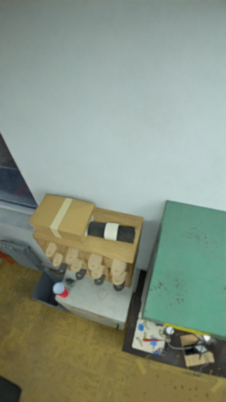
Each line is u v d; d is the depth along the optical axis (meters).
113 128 0.755
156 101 0.629
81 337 2.141
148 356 1.307
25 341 2.121
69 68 0.621
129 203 1.087
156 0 0.428
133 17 0.469
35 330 2.196
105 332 2.166
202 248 0.800
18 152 1.023
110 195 1.081
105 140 0.810
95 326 2.210
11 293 2.477
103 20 0.492
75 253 1.150
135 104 0.657
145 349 1.335
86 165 0.955
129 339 1.384
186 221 0.888
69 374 1.911
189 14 0.431
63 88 0.682
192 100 0.592
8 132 0.928
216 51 0.474
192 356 1.275
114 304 1.548
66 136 0.851
